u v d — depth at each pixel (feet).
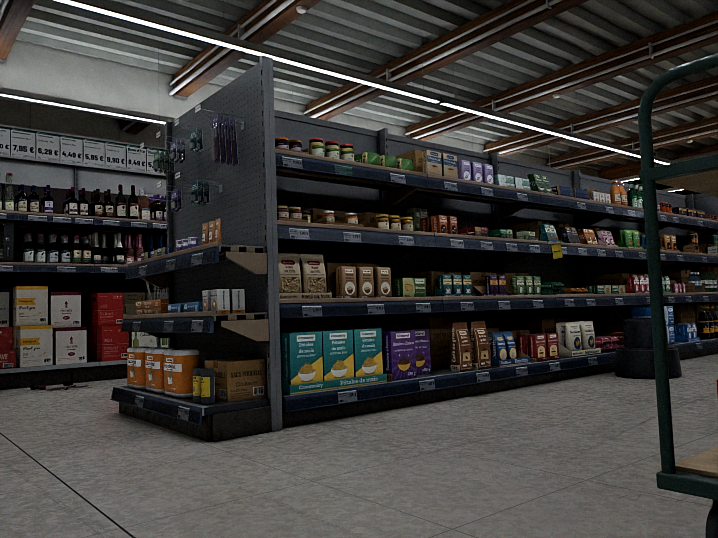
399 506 5.488
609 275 18.022
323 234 10.613
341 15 22.188
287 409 9.371
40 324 17.502
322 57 25.552
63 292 17.939
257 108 9.866
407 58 25.418
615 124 33.248
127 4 20.728
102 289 20.538
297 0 19.088
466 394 12.121
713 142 41.968
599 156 41.323
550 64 27.142
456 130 33.339
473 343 12.568
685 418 9.132
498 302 13.268
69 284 19.903
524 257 15.327
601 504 5.356
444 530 4.856
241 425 8.864
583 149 43.400
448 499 5.641
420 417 9.975
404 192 13.057
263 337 9.215
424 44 24.854
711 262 20.679
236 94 10.443
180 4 20.844
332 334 10.264
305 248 12.321
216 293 9.076
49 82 23.665
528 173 17.307
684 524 4.814
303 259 10.531
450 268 14.974
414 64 25.084
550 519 5.024
